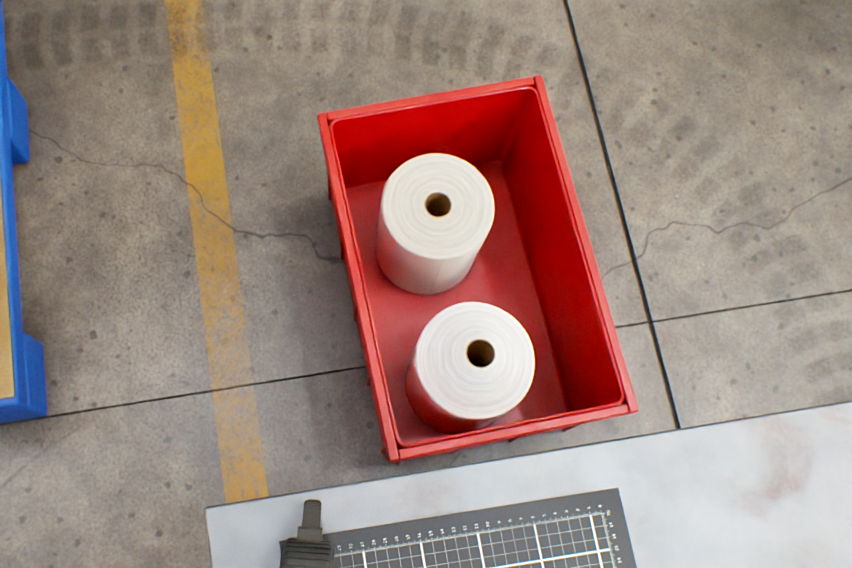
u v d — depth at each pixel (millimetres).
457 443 1227
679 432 713
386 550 681
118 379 1528
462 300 1571
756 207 1637
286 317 1563
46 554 1445
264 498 694
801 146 1673
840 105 1699
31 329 1550
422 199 1392
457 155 1591
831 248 1616
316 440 1504
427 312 1564
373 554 680
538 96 1380
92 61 1699
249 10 1736
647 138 1672
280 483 1483
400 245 1375
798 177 1655
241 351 1545
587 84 1712
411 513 692
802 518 696
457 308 1342
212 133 1660
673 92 1701
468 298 1572
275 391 1526
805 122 1687
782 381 1546
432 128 1459
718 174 1654
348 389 1529
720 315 1577
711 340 1564
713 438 712
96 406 1514
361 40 1721
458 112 1420
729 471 705
